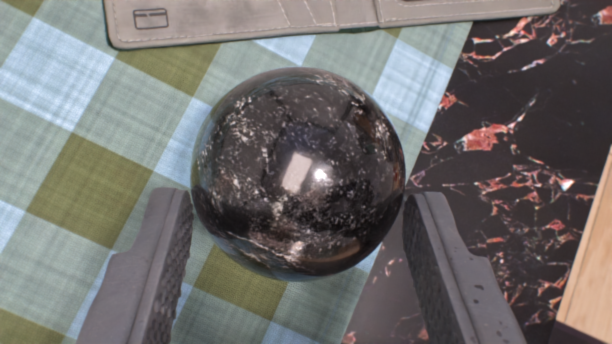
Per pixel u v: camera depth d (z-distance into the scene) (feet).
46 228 0.633
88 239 0.642
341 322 0.698
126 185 0.661
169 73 0.693
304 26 0.730
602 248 3.664
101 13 0.683
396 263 0.731
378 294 0.719
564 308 3.533
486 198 0.776
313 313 0.692
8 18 0.657
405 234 0.580
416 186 0.754
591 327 3.559
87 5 0.681
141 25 0.683
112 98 0.672
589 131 0.834
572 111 0.832
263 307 0.678
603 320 3.587
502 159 0.792
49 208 0.637
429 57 0.783
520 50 0.826
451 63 0.790
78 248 0.638
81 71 0.668
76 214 0.643
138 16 0.683
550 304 0.776
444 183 0.765
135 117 0.675
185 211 0.534
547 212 0.796
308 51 0.741
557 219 0.799
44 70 0.658
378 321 0.714
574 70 0.843
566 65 0.841
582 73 0.846
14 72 0.650
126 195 0.659
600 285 3.620
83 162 0.653
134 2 0.684
